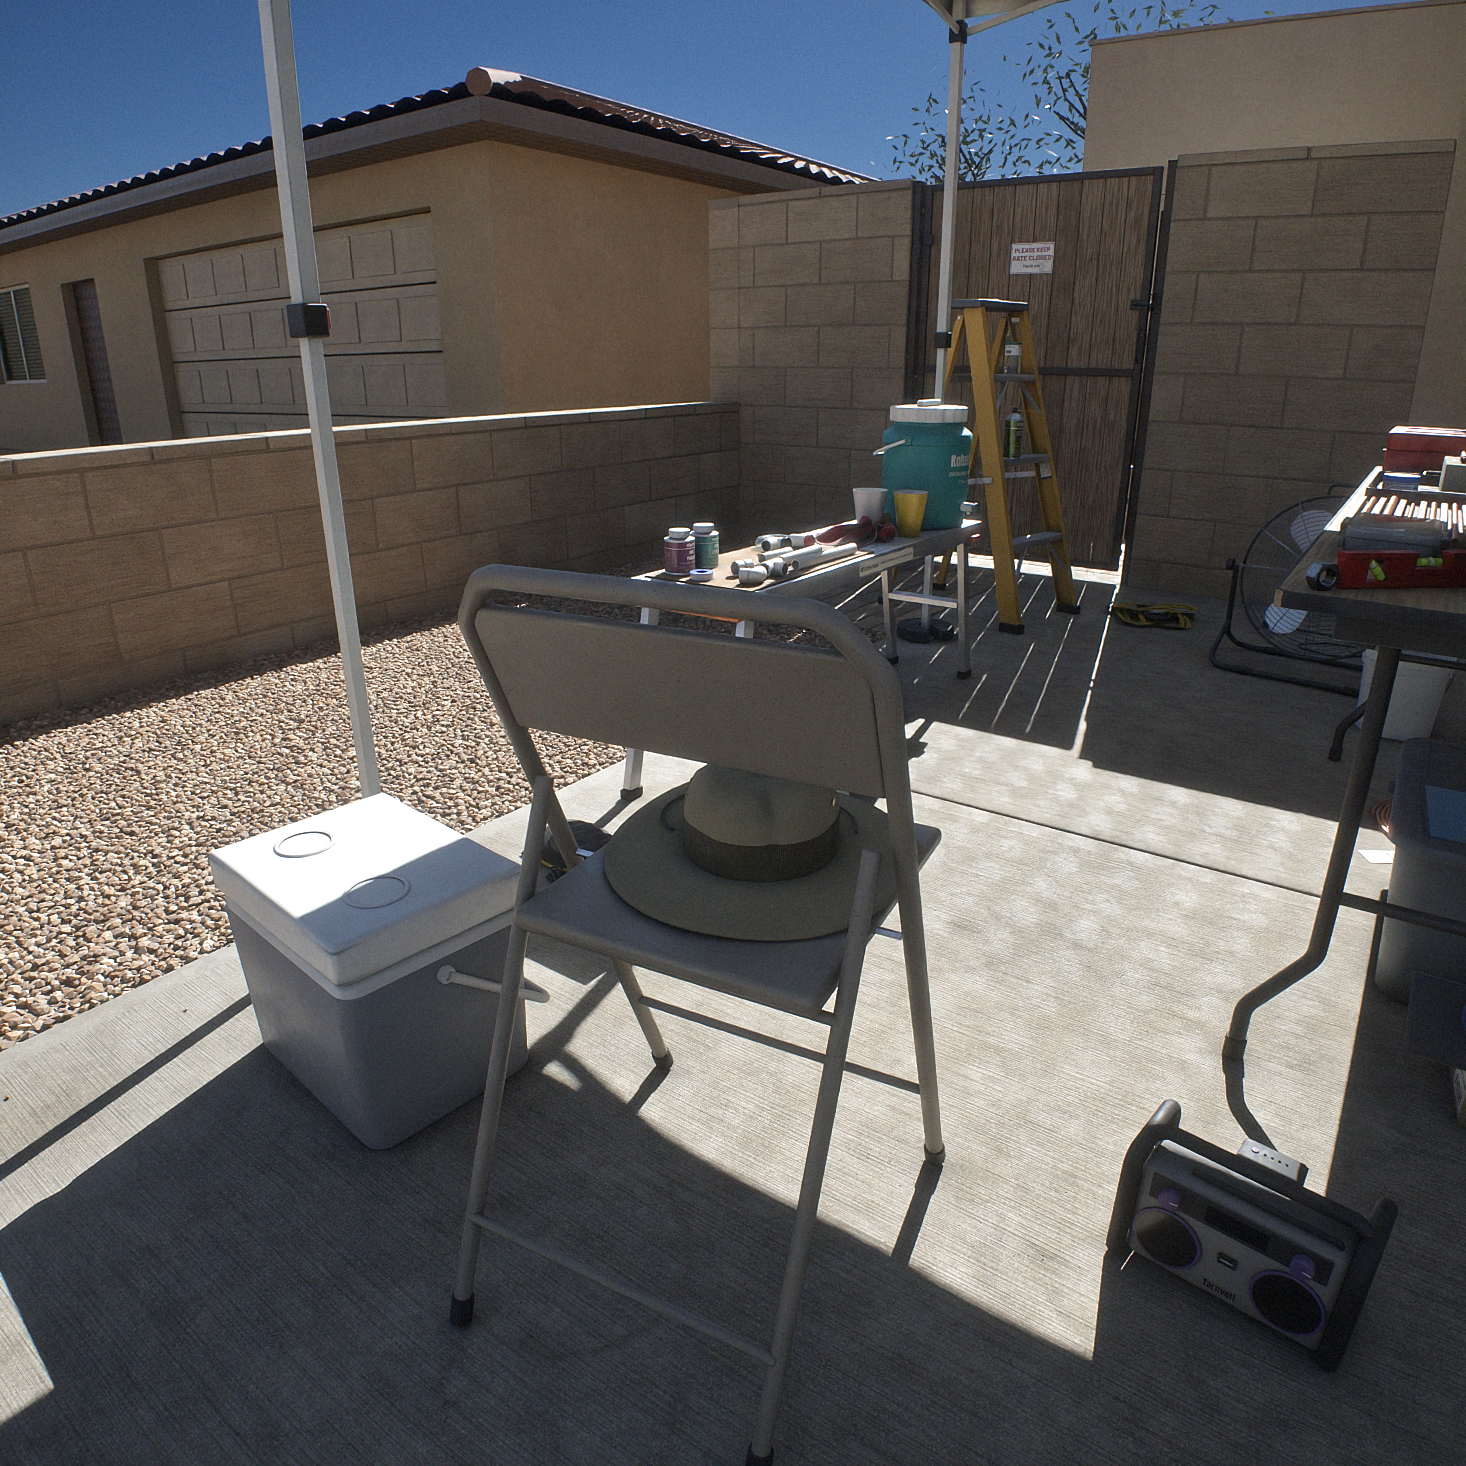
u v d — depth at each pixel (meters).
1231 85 8.562
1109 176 4.070
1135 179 4.023
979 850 2.076
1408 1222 1.146
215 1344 1.006
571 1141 1.299
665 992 1.613
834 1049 0.866
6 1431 0.901
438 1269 1.106
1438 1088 1.366
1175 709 2.909
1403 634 1.056
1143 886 1.928
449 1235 1.152
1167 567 4.380
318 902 1.235
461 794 2.341
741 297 5.229
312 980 1.216
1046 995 1.598
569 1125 1.327
